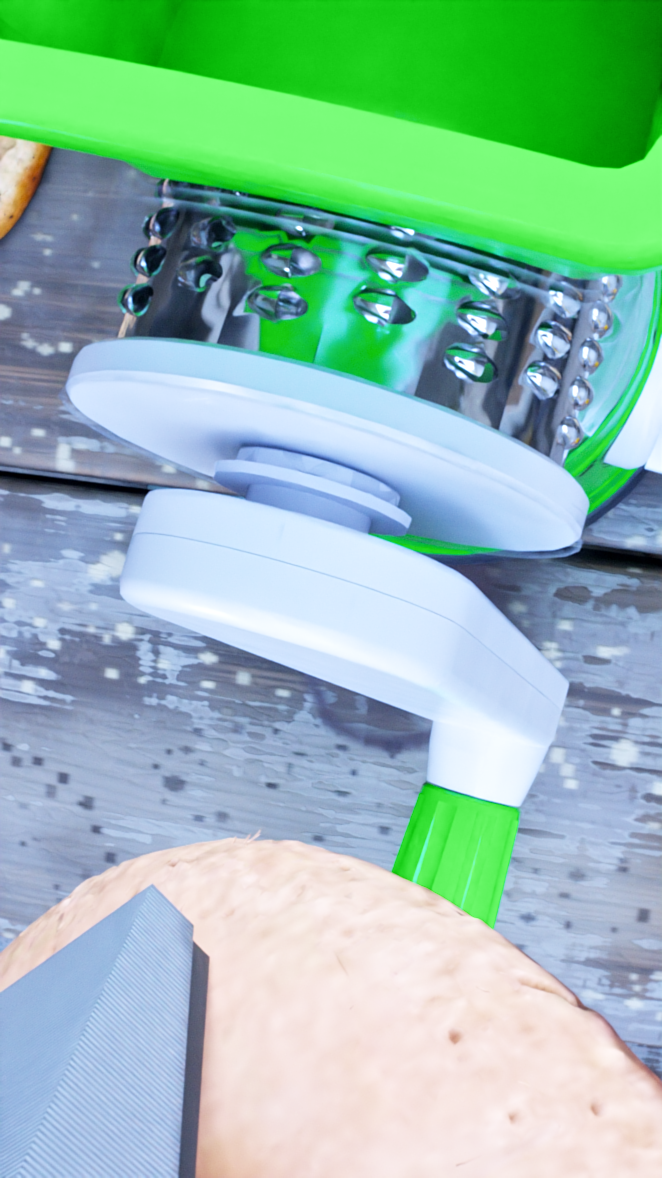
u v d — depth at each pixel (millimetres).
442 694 211
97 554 395
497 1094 62
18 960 80
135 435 223
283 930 70
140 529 201
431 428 175
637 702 379
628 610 377
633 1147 62
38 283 390
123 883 79
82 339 390
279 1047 65
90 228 386
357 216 174
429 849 304
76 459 393
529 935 389
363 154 118
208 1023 68
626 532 375
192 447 220
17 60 121
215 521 190
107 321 388
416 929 69
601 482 335
